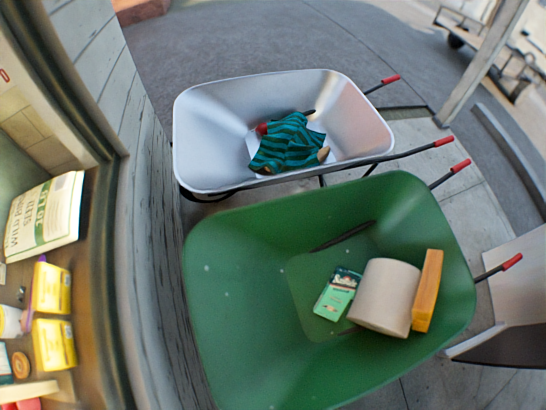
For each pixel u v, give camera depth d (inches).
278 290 28.20
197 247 23.04
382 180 28.27
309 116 45.41
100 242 18.79
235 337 20.32
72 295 17.24
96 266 17.53
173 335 24.88
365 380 16.87
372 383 16.09
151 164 34.88
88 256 17.92
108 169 23.24
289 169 38.80
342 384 17.38
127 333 16.39
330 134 42.65
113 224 21.52
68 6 11.33
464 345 31.28
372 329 24.24
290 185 52.80
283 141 38.49
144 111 34.65
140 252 23.90
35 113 23.67
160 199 36.21
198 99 36.89
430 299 17.73
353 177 54.62
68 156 34.47
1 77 15.37
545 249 24.65
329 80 41.13
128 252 20.98
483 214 50.36
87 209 22.47
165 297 27.04
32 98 13.89
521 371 25.71
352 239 33.13
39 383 9.32
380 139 33.48
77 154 22.82
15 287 16.00
